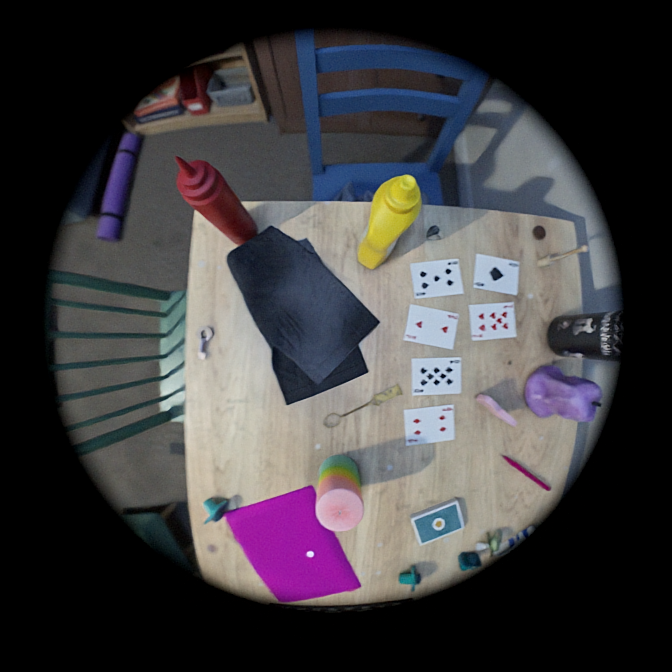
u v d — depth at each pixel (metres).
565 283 0.437
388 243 0.313
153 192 1.233
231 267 0.414
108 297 1.206
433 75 0.834
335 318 0.429
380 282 0.438
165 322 0.742
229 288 0.439
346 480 0.347
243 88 1.166
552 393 0.372
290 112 1.078
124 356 1.191
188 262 1.213
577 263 0.439
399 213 0.282
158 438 1.170
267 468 0.423
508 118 0.796
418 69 0.452
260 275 0.419
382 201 0.285
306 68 0.435
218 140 1.245
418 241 0.442
